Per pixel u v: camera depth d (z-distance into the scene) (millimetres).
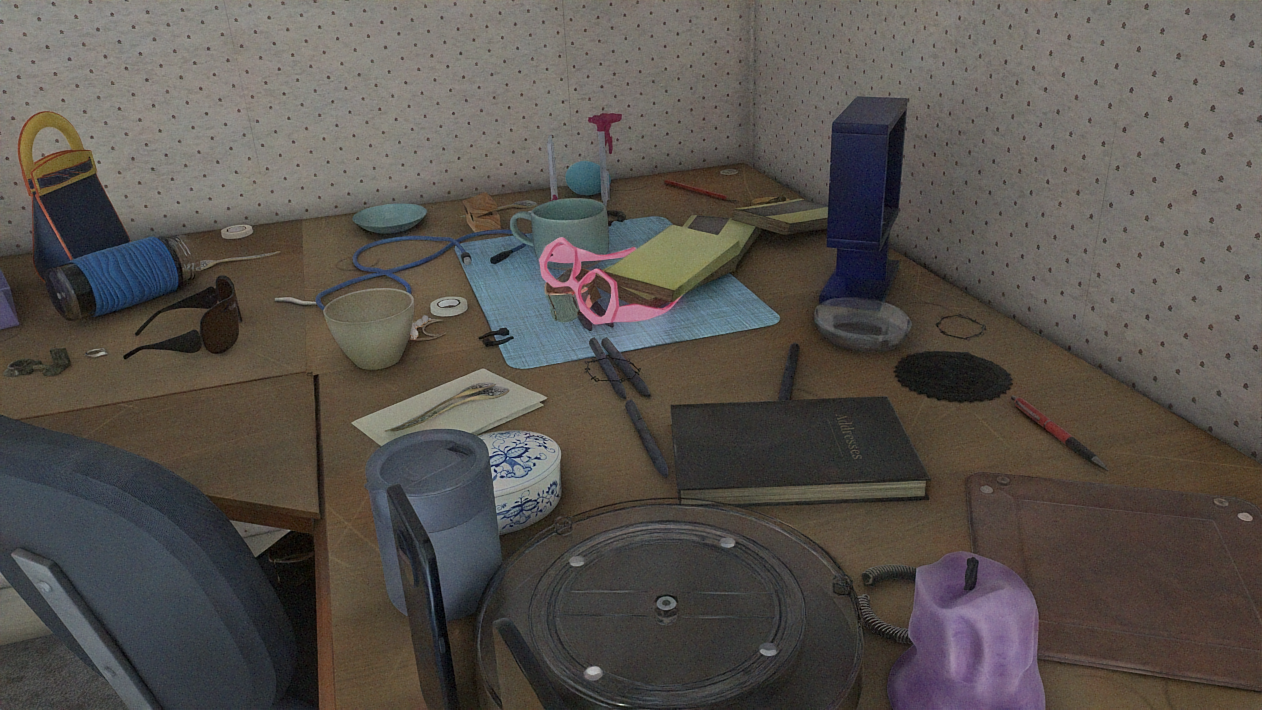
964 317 1170
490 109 1677
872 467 847
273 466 933
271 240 1547
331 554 804
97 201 1428
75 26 1447
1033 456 893
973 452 903
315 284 1365
